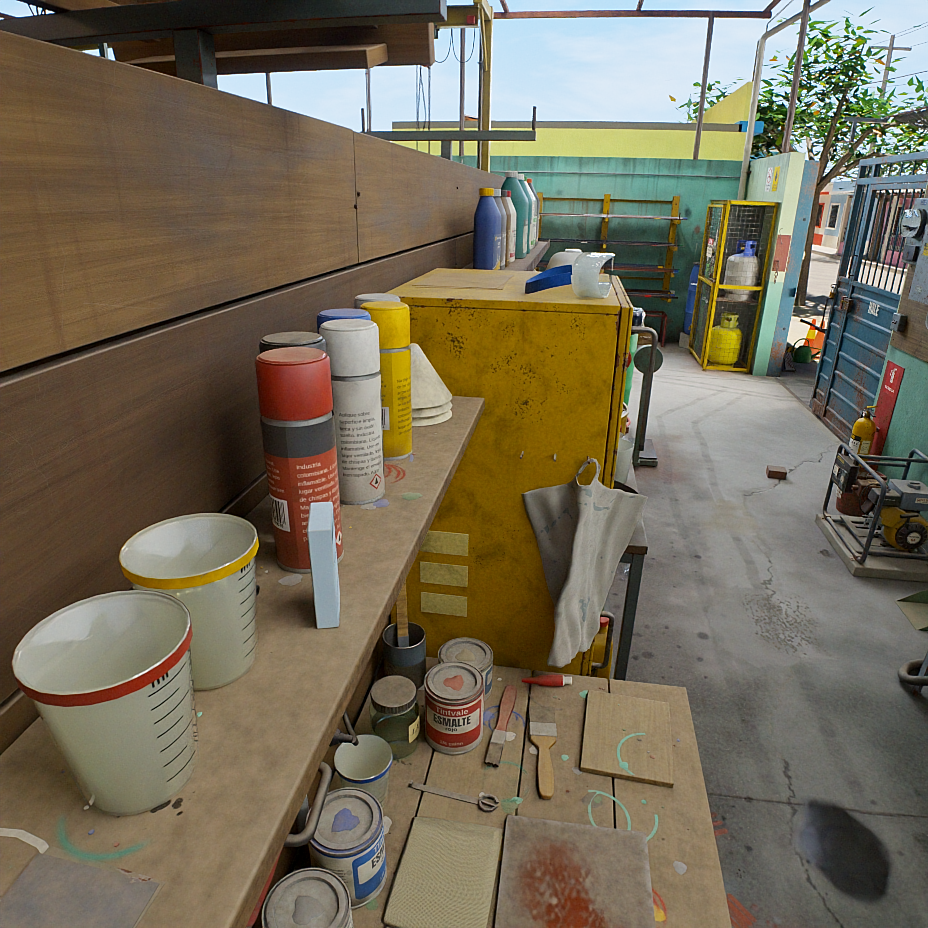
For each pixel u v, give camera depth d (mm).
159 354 538
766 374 7153
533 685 1302
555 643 1202
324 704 444
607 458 1171
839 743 2260
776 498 4187
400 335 799
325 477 574
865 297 4968
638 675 2607
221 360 638
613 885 897
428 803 1038
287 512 575
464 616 1359
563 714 1227
